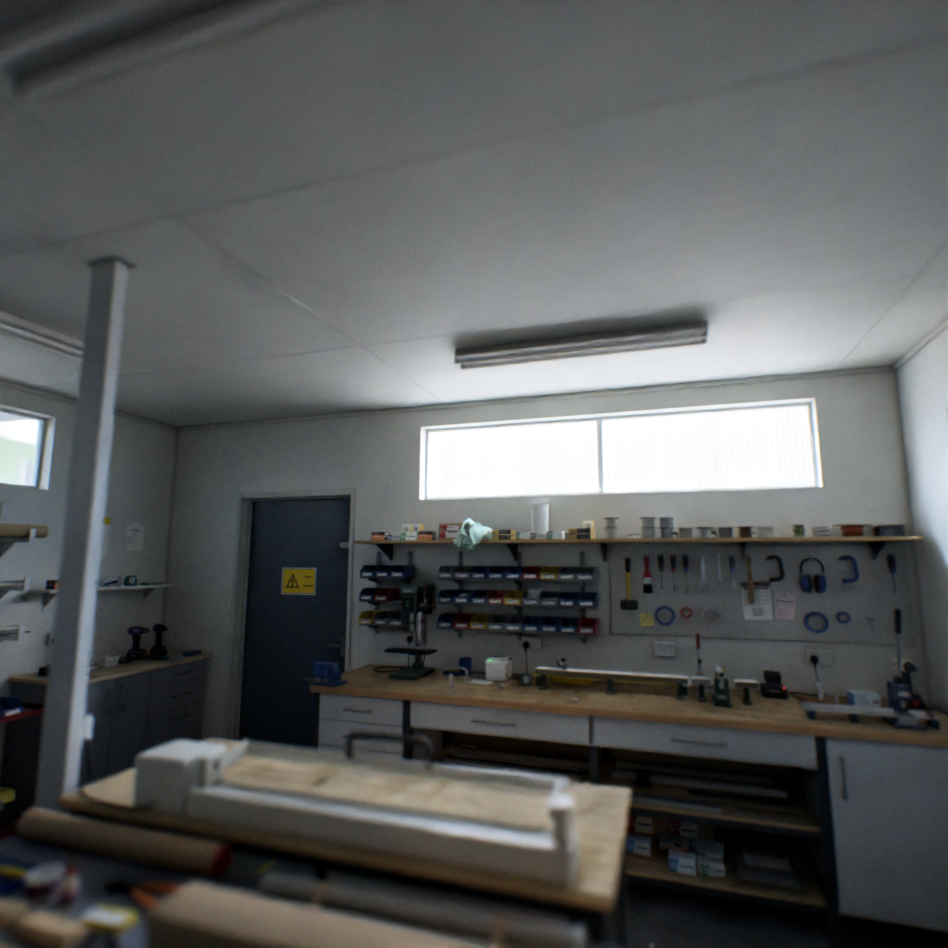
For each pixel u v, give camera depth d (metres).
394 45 1.232
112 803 1.775
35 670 3.688
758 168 1.617
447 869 1.413
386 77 1.314
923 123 1.448
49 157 1.581
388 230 1.928
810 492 3.302
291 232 1.942
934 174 1.639
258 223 1.890
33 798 3.370
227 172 1.640
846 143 1.518
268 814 1.599
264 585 4.498
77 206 1.801
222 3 1.098
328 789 1.888
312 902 1.366
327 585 4.323
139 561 4.445
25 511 3.673
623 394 3.716
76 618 1.927
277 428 4.533
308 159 1.586
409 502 4.086
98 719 3.545
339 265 2.160
